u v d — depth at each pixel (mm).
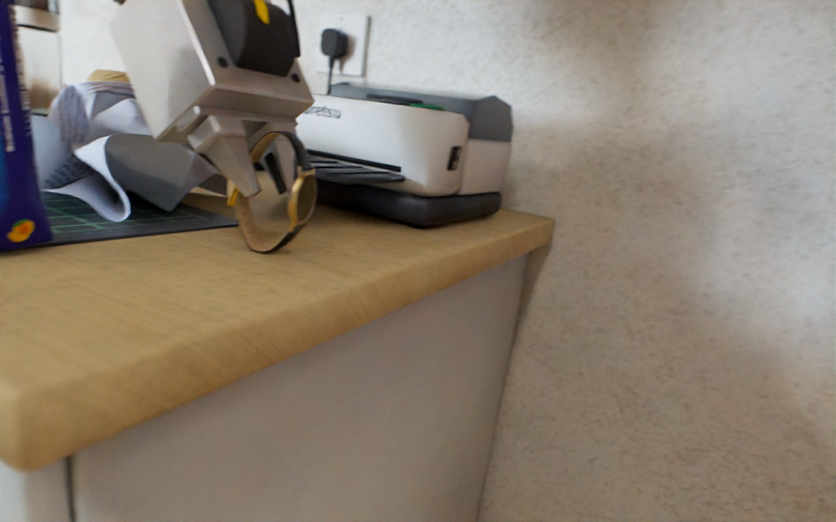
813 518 602
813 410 583
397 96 530
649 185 619
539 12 640
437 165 471
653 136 607
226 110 320
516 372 743
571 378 706
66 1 1055
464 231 513
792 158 550
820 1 517
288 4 397
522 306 720
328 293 294
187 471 262
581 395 704
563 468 736
